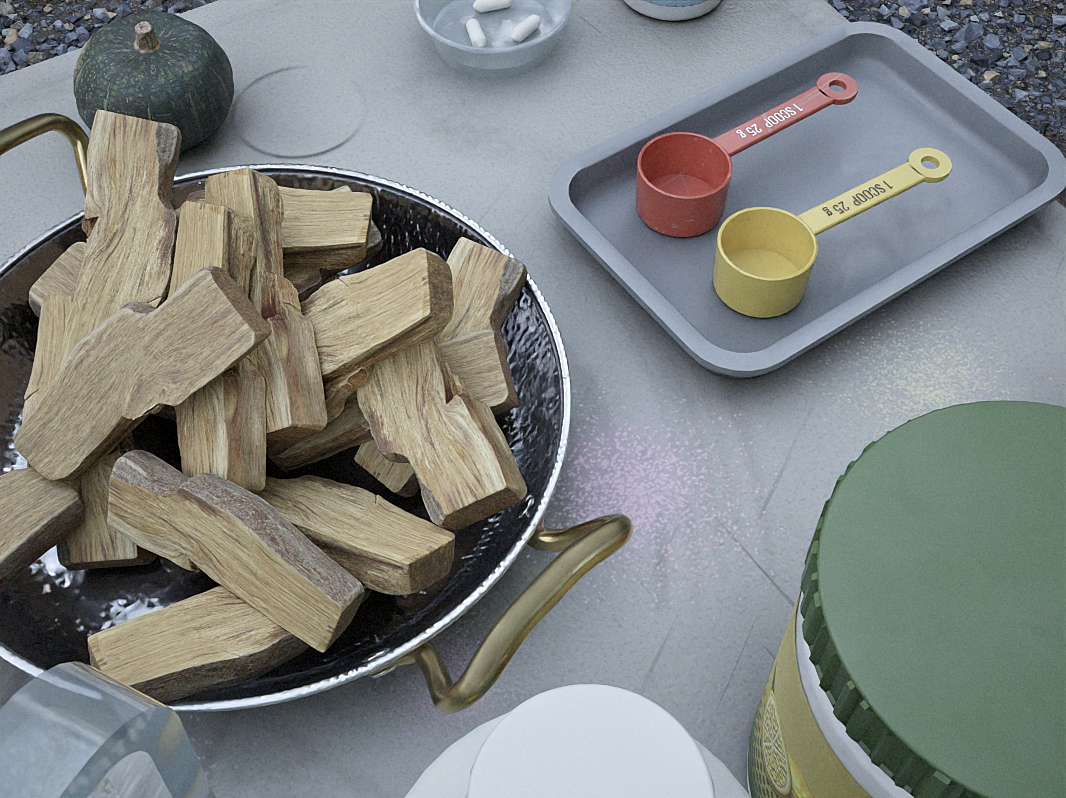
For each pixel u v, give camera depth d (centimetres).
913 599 32.4
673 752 24.1
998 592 32.6
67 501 46.1
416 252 44.8
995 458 34.9
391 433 46.6
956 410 35.8
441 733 45.5
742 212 56.0
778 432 53.0
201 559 44.3
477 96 64.8
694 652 47.3
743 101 62.6
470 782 23.8
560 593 40.8
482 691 39.5
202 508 43.1
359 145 62.7
